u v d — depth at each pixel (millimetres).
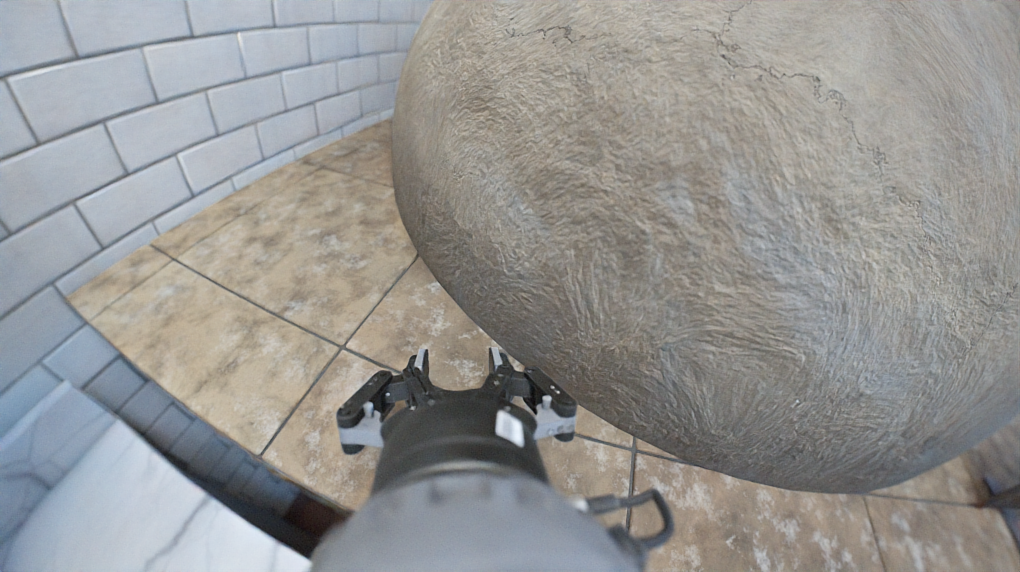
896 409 170
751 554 209
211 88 368
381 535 57
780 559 206
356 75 669
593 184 213
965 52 118
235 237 368
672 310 208
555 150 223
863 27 134
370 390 179
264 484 695
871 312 156
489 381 194
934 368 151
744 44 159
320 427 233
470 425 117
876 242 146
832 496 252
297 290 332
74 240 243
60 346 240
